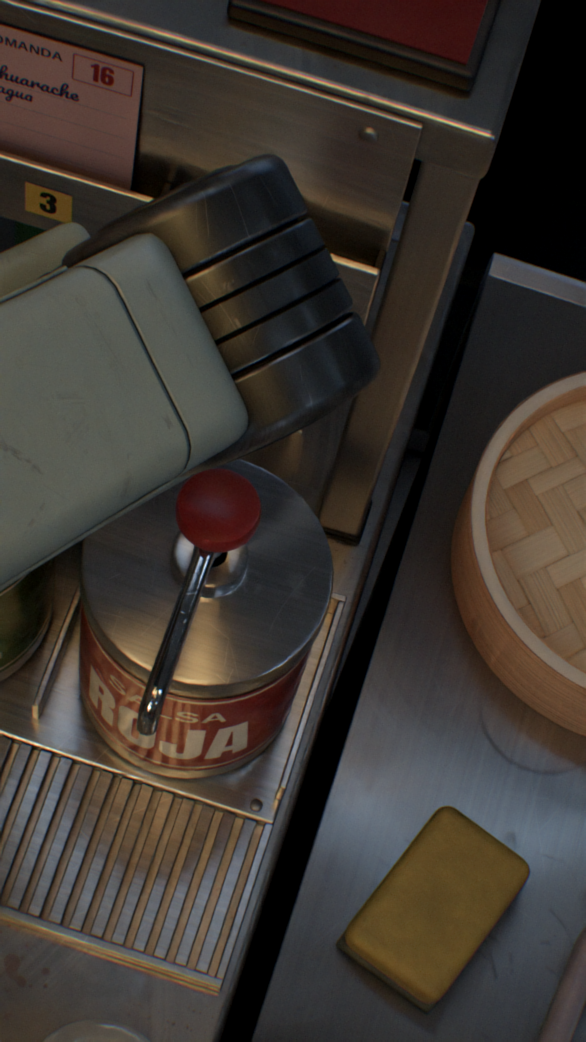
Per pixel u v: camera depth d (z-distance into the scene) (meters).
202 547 0.864
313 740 1.058
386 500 1.124
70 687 1.045
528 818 1.049
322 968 1.002
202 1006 0.987
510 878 1.000
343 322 0.546
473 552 1.053
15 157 0.846
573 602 1.057
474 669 1.084
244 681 0.902
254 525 0.864
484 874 1.000
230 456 0.538
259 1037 0.983
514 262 1.205
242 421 0.521
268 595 0.919
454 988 1.004
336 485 1.058
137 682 0.923
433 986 0.972
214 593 0.909
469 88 0.774
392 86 0.774
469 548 1.061
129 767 1.029
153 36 0.775
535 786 1.058
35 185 0.856
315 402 0.534
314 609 0.920
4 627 0.975
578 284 1.203
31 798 1.016
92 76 0.798
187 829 1.025
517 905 1.027
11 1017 0.973
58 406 0.471
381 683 1.074
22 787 1.025
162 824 1.018
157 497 0.935
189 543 0.911
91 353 0.482
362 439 1.007
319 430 1.138
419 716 1.068
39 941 0.992
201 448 0.505
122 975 0.989
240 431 0.521
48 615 1.035
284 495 0.944
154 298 0.502
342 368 0.540
